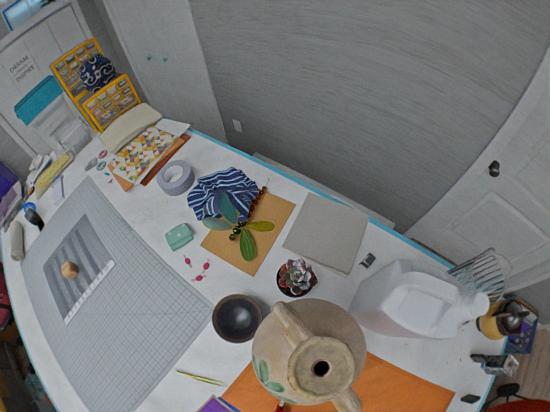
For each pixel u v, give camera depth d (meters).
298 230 0.618
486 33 0.334
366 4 0.532
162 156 0.812
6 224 0.724
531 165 0.518
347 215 0.630
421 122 0.767
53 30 1.048
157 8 1.036
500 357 0.288
